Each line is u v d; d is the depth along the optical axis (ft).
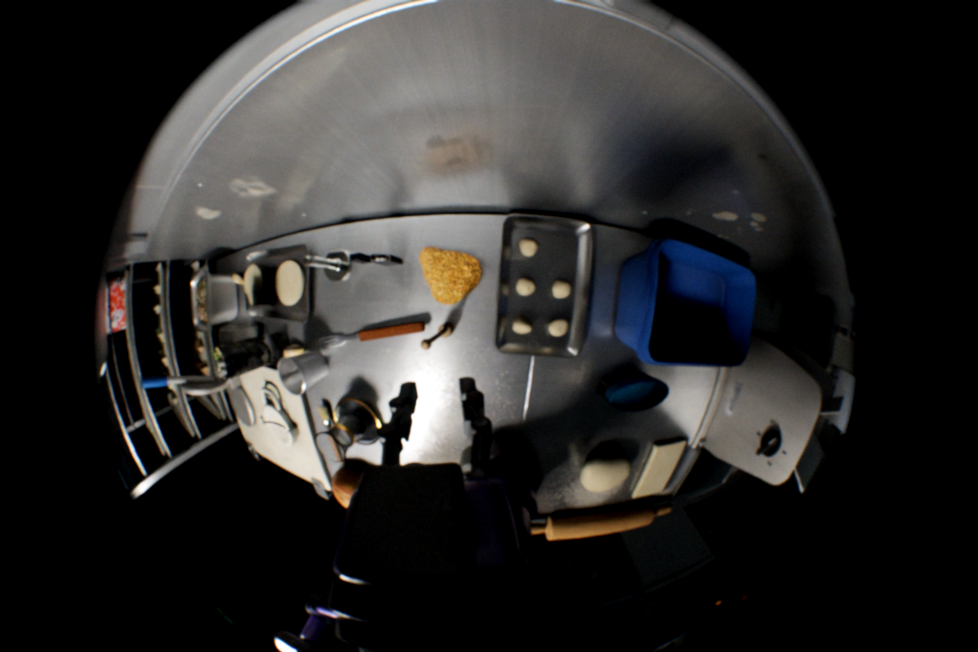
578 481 1.127
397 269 0.998
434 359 1.067
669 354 0.740
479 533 0.167
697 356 0.714
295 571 2.283
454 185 0.682
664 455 0.982
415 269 0.988
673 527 3.337
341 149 0.408
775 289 0.669
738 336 0.630
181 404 0.897
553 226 0.856
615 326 0.907
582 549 3.644
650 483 1.033
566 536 1.030
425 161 0.524
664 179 0.408
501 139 0.416
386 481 0.164
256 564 2.265
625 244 0.847
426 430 1.161
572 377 1.003
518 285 0.889
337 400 1.205
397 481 0.165
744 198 0.267
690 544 2.464
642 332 0.669
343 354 1.130
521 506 0.762
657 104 0.173
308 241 1.023
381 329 1.019
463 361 1.051
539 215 0.823
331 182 0.578
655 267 0.596
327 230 0.997
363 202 0.791
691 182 0.359
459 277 0.949
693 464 0.971
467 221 0.917
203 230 0.568
